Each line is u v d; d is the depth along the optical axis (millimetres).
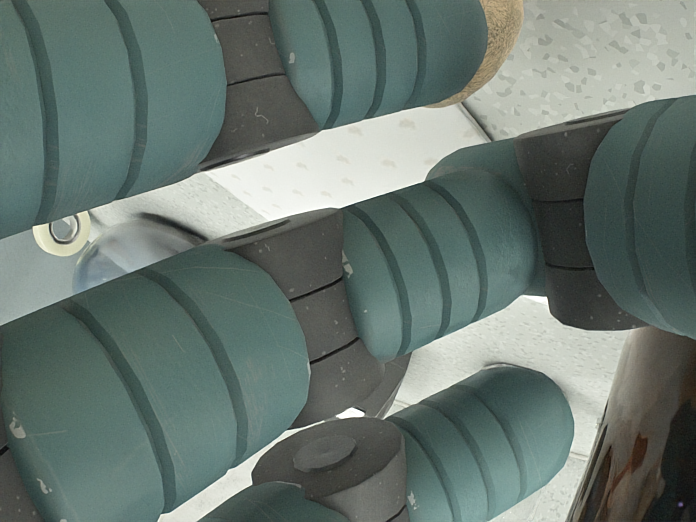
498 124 189
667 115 65
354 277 80
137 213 469
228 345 64
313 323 77
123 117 58
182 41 62
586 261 84
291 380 71
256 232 81
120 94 56
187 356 60
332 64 78
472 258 86
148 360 58
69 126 53
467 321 92
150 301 63
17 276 655
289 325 71
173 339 61
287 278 75
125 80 57
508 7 115
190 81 63
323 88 78
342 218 85
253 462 719
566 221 85
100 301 61
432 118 191
